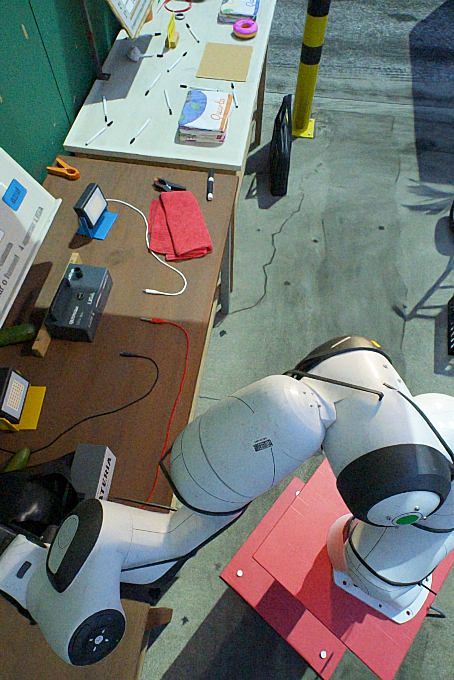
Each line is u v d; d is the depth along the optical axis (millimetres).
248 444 439
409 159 2689
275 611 1528
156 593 1563
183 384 1125
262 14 2018
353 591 952
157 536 630
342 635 922
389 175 2621
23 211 1113
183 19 1994
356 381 471
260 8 2043
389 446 412
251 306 2161
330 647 1481
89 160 1538
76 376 1135
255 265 2287
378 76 3107
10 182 1093
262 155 2705
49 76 1497
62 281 1149
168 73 1794
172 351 1172
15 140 1357
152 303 1247
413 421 437
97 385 1123
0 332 1142
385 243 2363
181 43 1900
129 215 1413
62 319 1136
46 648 856
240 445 442
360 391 461
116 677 835
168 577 638
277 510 1687
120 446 1046
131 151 1563
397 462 403
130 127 1627
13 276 1065
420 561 622
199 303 1248
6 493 892
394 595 644
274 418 431
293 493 1718
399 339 2074
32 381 1128
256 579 1574
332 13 3515
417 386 1957
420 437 427
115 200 1440
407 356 2030
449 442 484
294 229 2410
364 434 430
